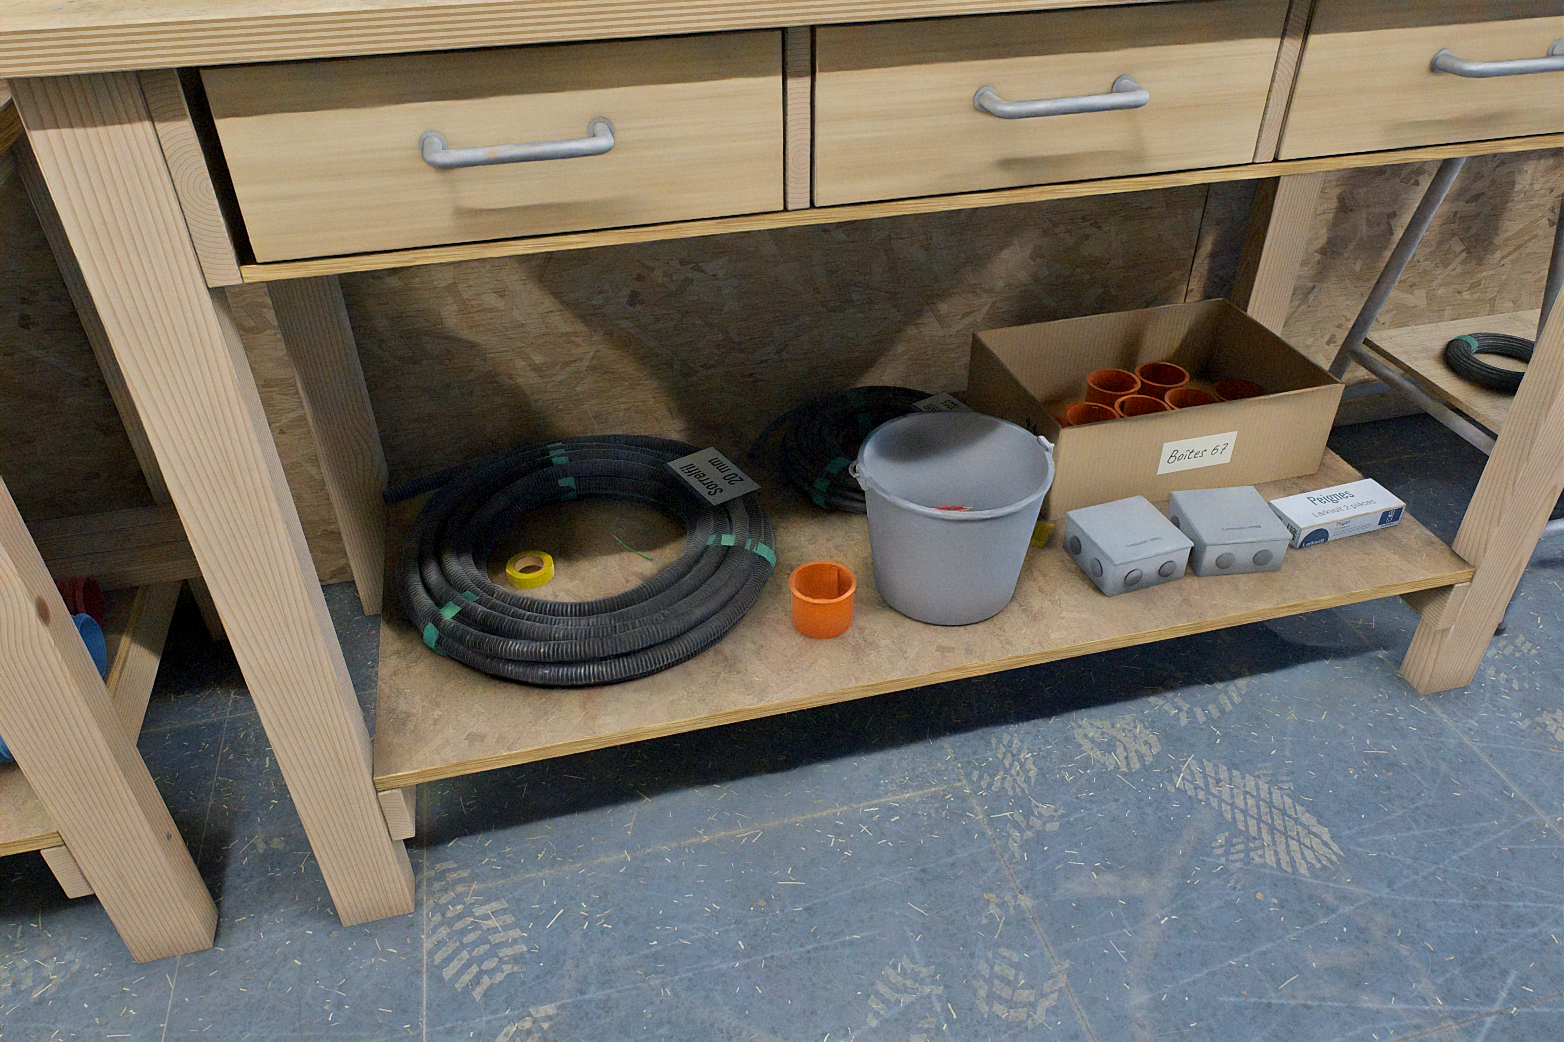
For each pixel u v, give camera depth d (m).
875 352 1.592
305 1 0.677
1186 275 1.652
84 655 0.938
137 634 1.246
